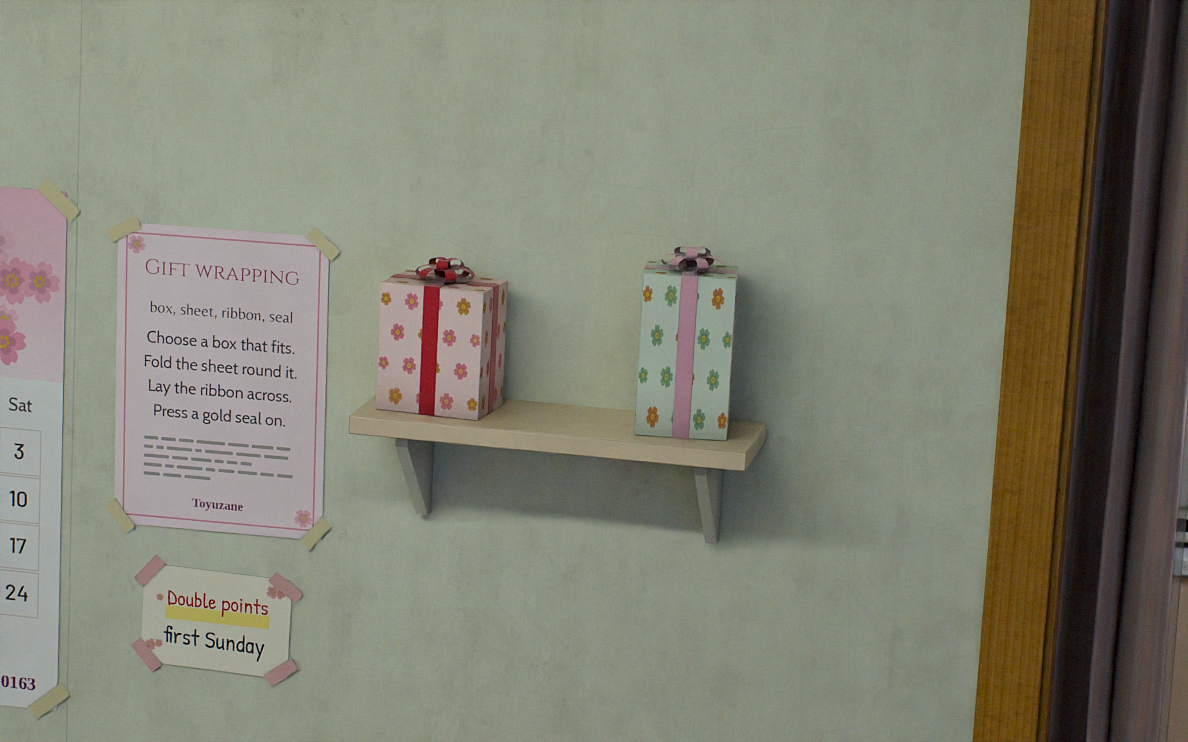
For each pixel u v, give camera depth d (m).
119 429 3.331
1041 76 3.093
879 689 3.244
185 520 3.337
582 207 3.206
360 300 3.263
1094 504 3.415
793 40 3.139
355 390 3.281
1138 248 3.294
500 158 3.211
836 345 3.187
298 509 3.313
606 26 3.168
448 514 3.288
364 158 3.235
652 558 3.260
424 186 3.230
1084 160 3.110
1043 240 3.122
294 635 3.342
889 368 3.182
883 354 3.180
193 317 3.295
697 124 3.170
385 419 3.145
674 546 3.253
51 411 3.340
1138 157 3.249
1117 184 3.362
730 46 3.151
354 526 3.308
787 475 3.220
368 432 3.150
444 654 3.317
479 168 3.217
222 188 3.267
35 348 3.331
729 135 3.167
